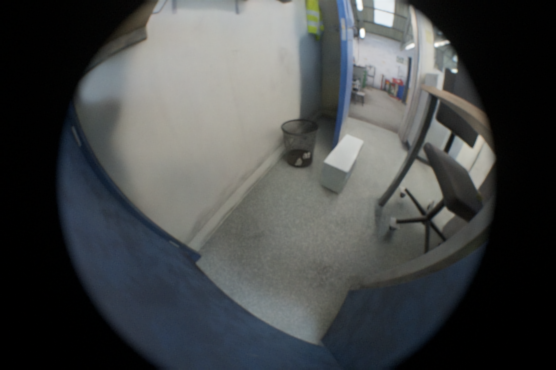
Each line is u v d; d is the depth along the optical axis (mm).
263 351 119
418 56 398
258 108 672
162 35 128
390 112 2097
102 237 71
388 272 282
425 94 578
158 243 294
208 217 624
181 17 122
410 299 96
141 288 87
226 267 551
